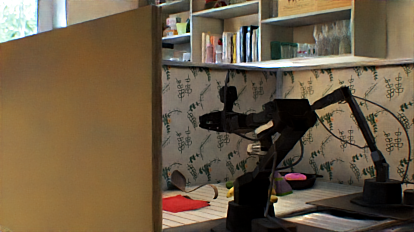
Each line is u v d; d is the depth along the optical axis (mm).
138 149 1083
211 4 4498
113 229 1163
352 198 2001
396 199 1843
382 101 2374
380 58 3404
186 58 4630
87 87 1242
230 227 1448
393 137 2336
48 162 1410
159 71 1057
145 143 1064
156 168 1056
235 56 4118
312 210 1871
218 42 4322
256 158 2735
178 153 2410
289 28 3987
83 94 1257
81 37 1260
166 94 2361
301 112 1246
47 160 1414
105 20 1175
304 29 3942
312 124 1229
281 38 3931
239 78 2647
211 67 2519
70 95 1308
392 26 3409
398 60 2291
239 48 4071
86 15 4689
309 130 2685
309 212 1861
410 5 3315
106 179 1182
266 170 1354
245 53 4053
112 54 1154
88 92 1238
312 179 2403
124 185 1126
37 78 1455
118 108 1139
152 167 1050
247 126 1447
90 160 1236
